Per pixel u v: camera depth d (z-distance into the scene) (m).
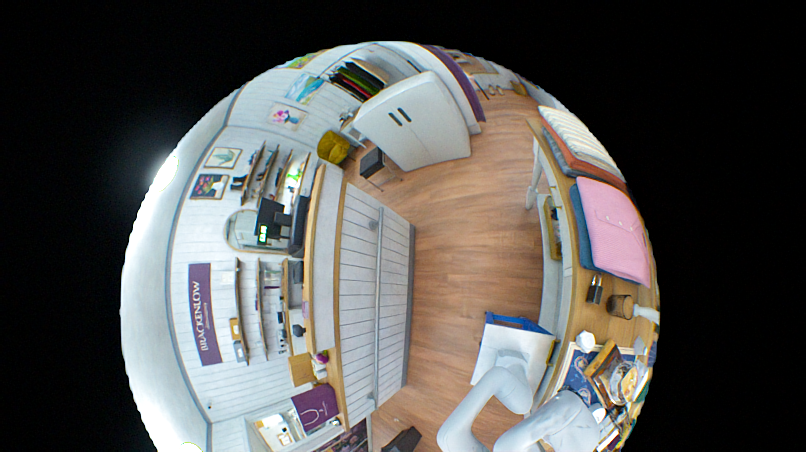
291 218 0.710
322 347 0.725
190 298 0.856
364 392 1.059
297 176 1.530
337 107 0.838
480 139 0.691
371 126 0.654
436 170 1.076
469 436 0.222
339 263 0.746
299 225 0.731
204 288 1.022
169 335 0.543
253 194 1.258
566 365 0.235
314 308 0.667
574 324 0.223
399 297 1.276
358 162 1.822
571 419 0.067
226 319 1.340
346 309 0.846
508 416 0.882
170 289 0.564
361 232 0.843
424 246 1.313
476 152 0.774
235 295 1.303
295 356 0.975
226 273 1.226
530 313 0.795
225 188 0.866
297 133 1.171
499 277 0.926
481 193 0.880
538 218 0.638
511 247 0.830
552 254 0.517
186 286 0.791
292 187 1.639
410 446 1.332
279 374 2.041
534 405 0.369
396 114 0.515
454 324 1.209
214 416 0.986
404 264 1.275
